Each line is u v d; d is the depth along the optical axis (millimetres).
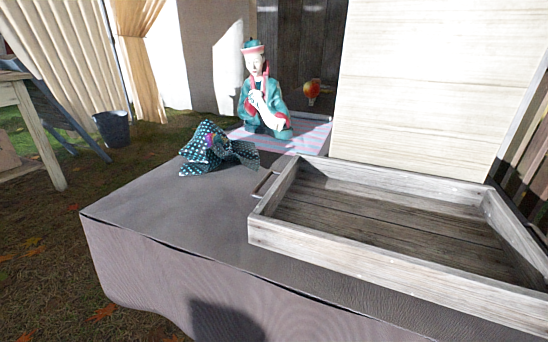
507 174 921
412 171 477
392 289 298
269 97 707
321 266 326
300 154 527
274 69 1926
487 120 400
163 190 479
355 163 494
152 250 375
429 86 409
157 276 401
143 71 2581
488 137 409
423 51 393
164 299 427
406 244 353
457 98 402
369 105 455
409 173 461
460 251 344
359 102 459
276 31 1803
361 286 301
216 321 381
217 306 367
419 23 380
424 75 405
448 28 370
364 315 272
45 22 1954
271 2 1735
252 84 717
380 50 413
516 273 313
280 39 1816
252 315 353
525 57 353
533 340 251
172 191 476
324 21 1665
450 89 400
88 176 1805
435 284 273
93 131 2409
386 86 432
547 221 690
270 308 324
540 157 778
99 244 420
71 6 2092
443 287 271
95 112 2390
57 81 2061
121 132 2246
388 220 400
